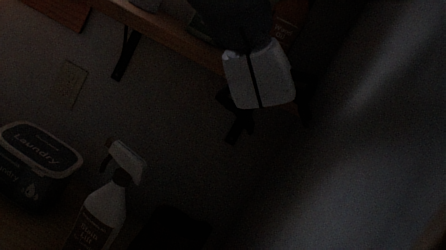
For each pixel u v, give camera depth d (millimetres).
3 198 1032
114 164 1209
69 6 1173
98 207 871
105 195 872
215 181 1143
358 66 793
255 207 1006
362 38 868
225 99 818
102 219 865
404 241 379
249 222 986
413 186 410
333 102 829
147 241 890
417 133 455
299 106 772
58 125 1238
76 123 1224
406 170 438
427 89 485
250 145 1110
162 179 1179
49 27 1212
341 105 769
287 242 669
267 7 704
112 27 1167
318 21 1039
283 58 736
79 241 889
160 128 1165
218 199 1146
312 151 795
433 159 401
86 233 881
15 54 1248
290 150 965
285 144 1046
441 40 515
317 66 1050
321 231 565
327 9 1031
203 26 968
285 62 738
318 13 1037
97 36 1180
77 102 1216
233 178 1131
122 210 873
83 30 1189
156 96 1158
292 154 928
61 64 1216
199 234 918
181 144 1155
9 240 925
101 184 1225
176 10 1120
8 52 1253
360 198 505
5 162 1025
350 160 595
